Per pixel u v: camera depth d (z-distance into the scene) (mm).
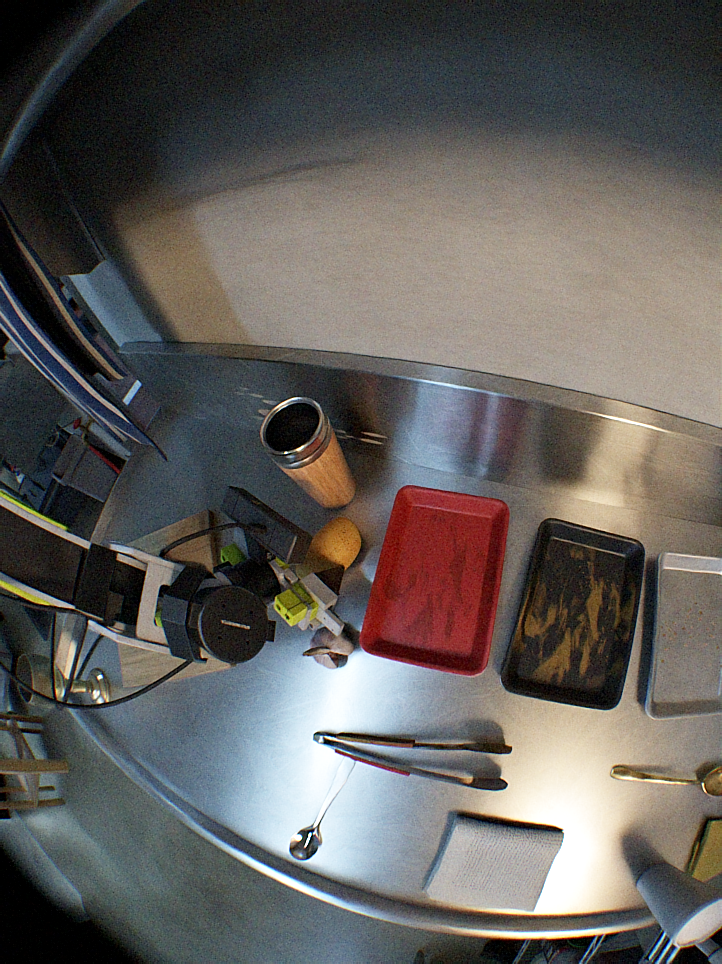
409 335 351
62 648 330
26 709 669
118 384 1964
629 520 488
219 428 591
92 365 224
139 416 1772
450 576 455
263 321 372
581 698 355
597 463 416
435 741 349
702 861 187
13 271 109
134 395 1879
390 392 395
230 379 448
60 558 157
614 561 456
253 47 101
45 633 987
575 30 87
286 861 235
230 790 286
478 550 472
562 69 114
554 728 351
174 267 304
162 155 172
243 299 343
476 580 452
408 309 320
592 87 119
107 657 359
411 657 387
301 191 221
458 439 448
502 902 204
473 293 288
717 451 329
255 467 546
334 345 388
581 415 348
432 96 146
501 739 348
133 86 93
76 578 180
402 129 170
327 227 251
